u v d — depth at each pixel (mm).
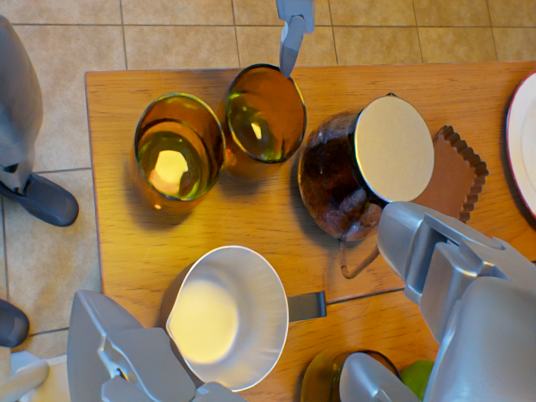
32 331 1141
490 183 641
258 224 534
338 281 553
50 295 1164
